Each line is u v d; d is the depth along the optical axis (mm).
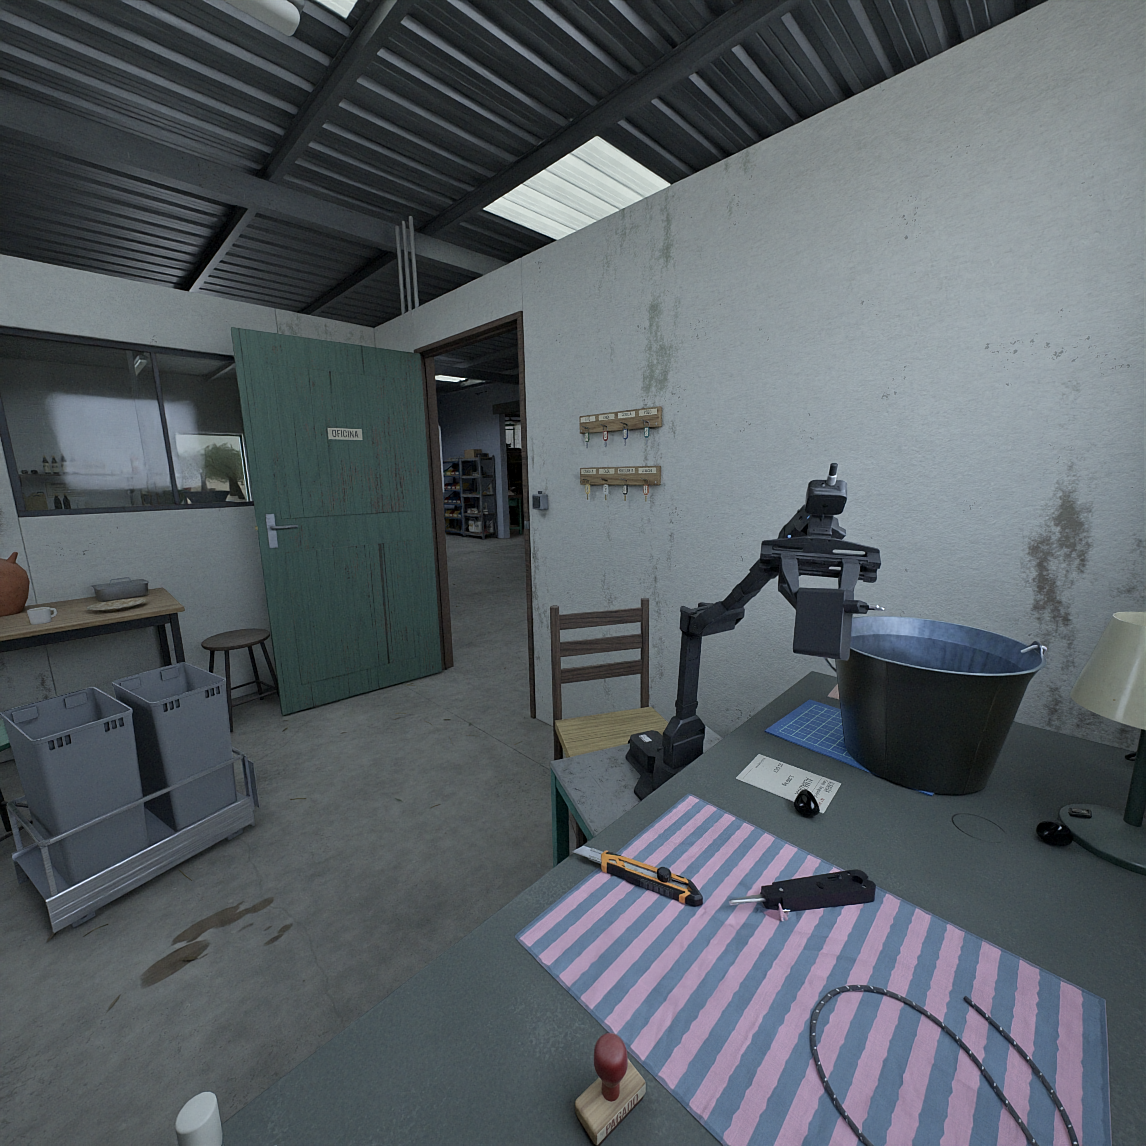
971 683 790
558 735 1750
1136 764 736
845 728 990
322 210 3036
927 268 1312
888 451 1428
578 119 2525
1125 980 558
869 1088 463
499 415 10067
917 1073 474
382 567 3063
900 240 1344
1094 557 1174
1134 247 1071
